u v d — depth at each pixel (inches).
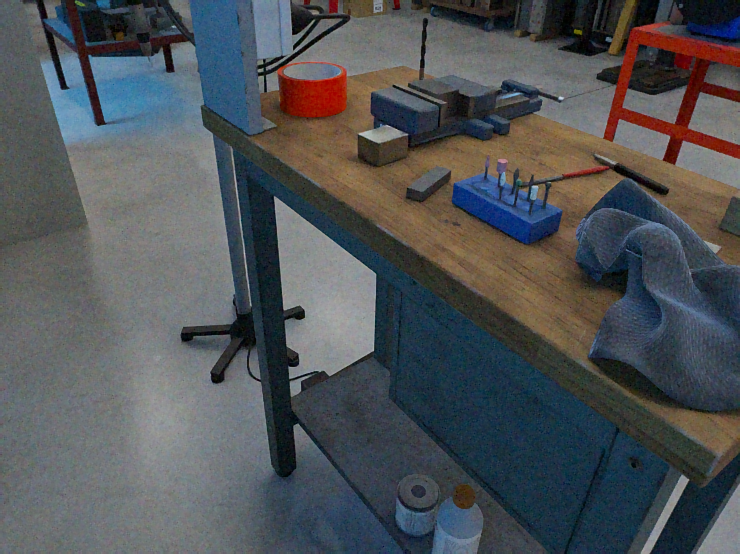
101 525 49.41
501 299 19.71
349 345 68.46
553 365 18.22
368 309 74.07
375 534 49.18
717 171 110.13
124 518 49.97
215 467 54.34
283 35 29.60
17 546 47.78
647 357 16.36
